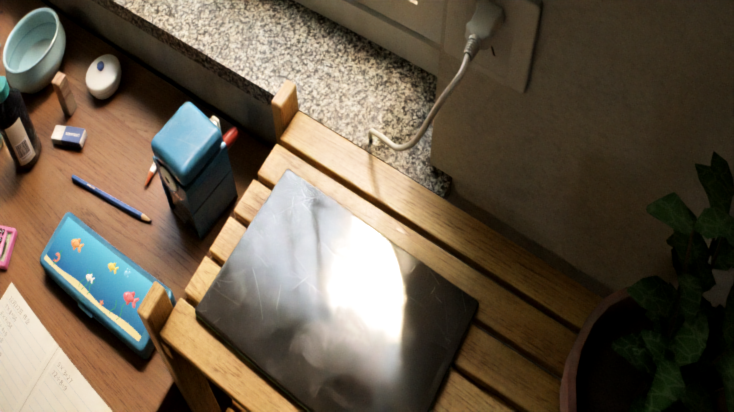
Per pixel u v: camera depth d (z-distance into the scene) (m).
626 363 0.485
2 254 0.799
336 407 0.590
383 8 0.781
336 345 0.618
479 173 0.695
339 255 0.663
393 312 0.635
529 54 0.543
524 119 0.607
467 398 0.604
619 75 0.510
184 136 0.750
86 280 0.761
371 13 0.792
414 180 0.725
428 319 0.631
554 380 0.611
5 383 0.713
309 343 0.619
